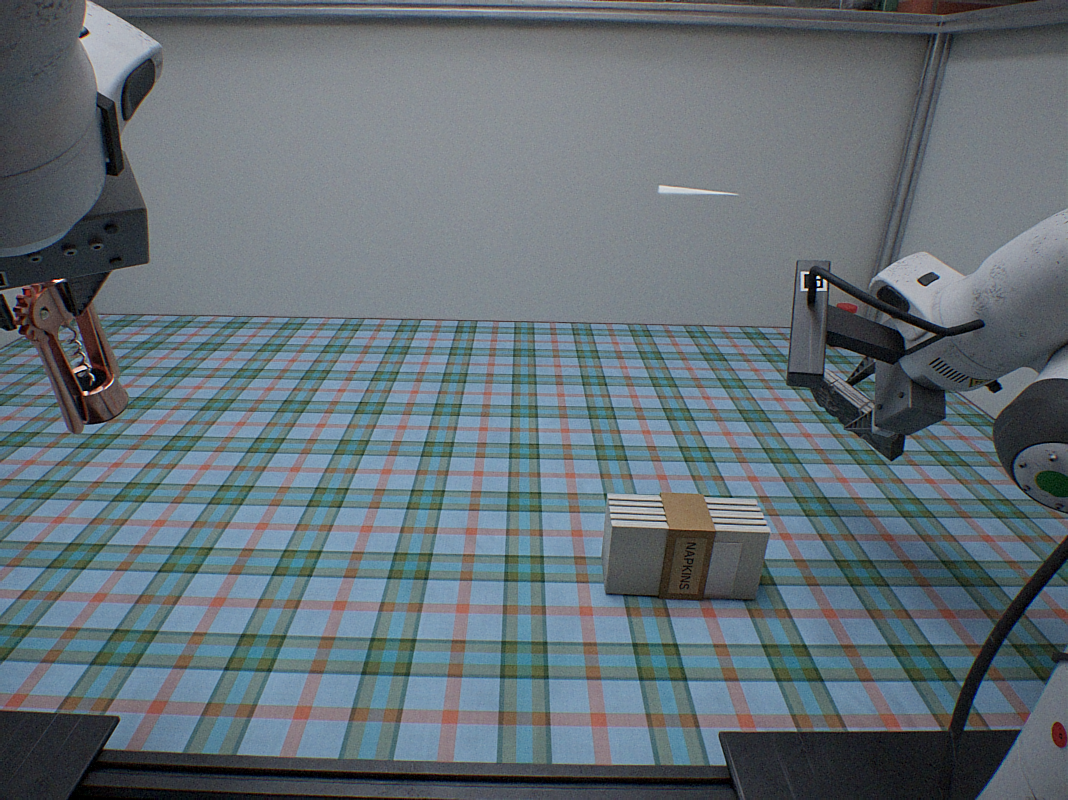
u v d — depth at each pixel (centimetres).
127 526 74.4
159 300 140.0
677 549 62.9
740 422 100.9
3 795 42.0
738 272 136.6
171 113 123.7
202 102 122.9
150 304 140.4
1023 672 57.5
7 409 99.9
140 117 124.0
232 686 55.0
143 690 54.3
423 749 50.2
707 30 117.2
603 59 119.5
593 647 59.9
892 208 129.5
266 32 117.7
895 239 131.0
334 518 76.8
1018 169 98.9
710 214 131.5
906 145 124.3
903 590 67.2
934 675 57.2
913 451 93.7
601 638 60.9
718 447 93.8
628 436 96.3
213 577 67.1
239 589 65.7
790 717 53.3
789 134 124.8
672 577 64.4
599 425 99.2
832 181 128.5
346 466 87.2
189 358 119.6
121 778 44.1
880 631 62.0
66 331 131.3
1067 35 89.2
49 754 44.9
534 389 110.4
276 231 133.5
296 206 131.3
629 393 109.7
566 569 69.6
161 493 80.5
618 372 117.6
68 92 22.0
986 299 48.1
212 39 118.2
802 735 47.8
